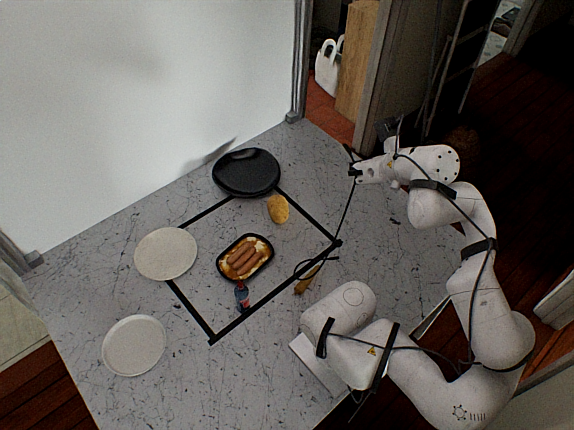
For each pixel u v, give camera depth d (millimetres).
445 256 1317
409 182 752
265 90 1524
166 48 1142
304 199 1456
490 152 2705
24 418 1668
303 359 1091
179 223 1382
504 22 3704
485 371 730
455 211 725
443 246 1341
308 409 1029
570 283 1745
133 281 1245
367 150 2617
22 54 906
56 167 1143
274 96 1580
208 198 1452
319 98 3032
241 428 1000
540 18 3286
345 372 778
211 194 1464
